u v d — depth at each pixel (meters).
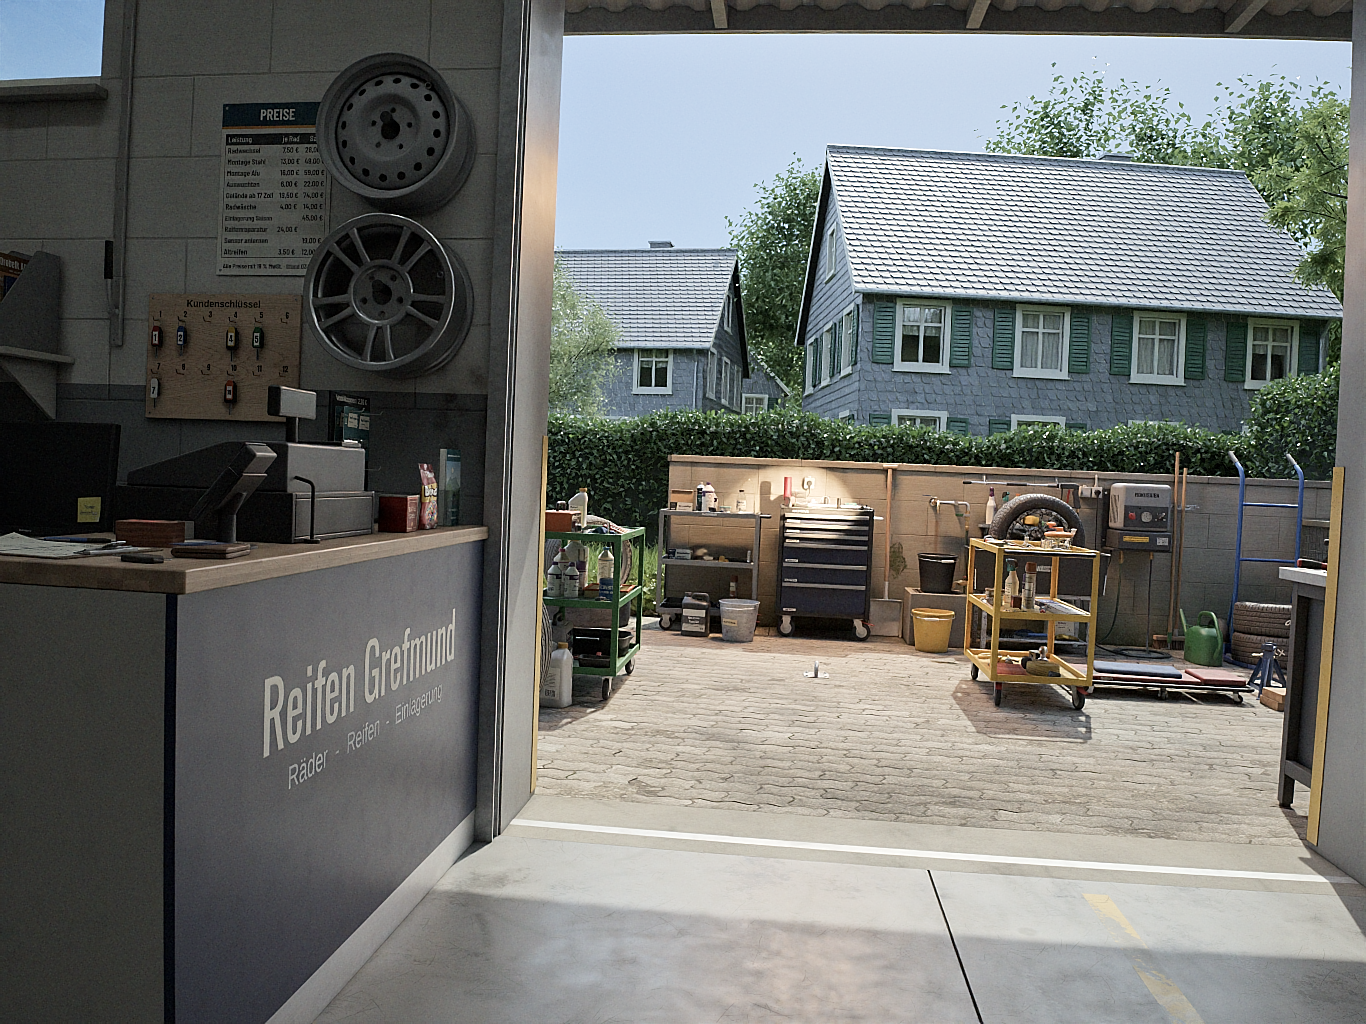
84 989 1.479
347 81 2.827
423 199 2.913
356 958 2.131
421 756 2.472
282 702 1.764
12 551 1.555
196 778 1.506
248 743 1.654
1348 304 3.038
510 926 2.397
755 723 4.540
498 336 2.893
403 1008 2.001
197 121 3.047
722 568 7.619
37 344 3.008
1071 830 3.235
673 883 2.699
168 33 3.050
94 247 3.098
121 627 1.452
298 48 3.003
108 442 2.863
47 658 1.468
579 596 5.234
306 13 2.997
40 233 3.119
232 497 1.811
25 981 1.490
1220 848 3.098
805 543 7.455
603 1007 2.043
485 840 2.944
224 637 1.570
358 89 2.847
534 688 3.339
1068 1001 2.126
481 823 2.943
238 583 1.584
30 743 1.476
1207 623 7.228
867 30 4.657
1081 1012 2.081
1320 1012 2.089
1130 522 6.984
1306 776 3.378
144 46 3.060
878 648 6.776
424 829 2.513
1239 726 4.801
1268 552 7.164
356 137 2.820
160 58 3.055
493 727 2.930
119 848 1.464
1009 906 2.620
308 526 2.044
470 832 2.909
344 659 2.012
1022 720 4.791
